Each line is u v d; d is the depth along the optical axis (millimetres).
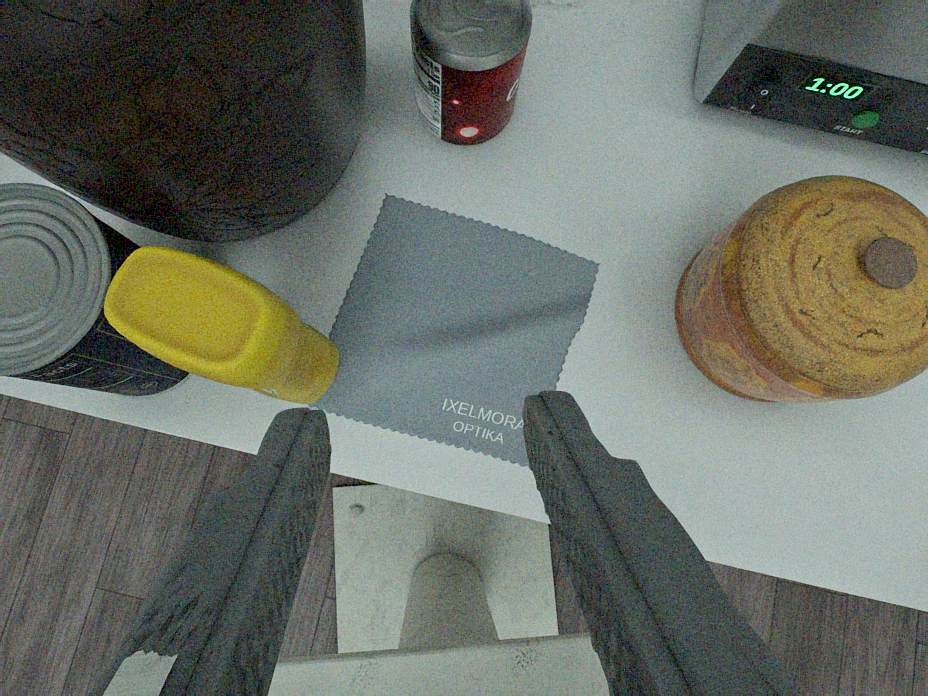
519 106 398
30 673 1137
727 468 357
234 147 236
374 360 359
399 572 1178
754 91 351
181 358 214
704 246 383
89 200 269
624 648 69
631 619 69
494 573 1182
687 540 82
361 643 1151
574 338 369
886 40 304
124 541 1187
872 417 365
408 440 355
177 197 256
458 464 353
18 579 1168
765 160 395
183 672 64
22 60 177
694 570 76
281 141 252
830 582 346
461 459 353
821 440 361
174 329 217
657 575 75
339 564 1177
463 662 366
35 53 176
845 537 351
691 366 368
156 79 191
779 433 361
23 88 184
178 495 1206
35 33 173
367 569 1177
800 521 352
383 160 388
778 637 1186
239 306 218
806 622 1193
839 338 275
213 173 246
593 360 367
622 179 390
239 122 225
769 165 395
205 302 219
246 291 218
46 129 202
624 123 397
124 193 248
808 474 357
